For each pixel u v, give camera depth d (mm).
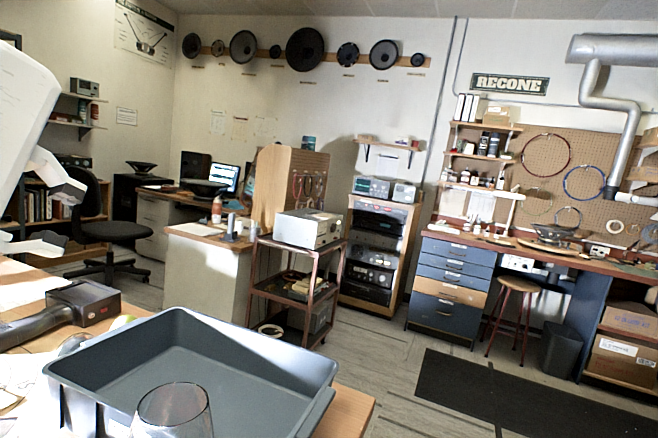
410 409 1995
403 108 3367
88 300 839
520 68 2984
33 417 562
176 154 4416
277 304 2776
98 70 3430
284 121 3829
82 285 904
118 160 3822
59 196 272
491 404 2150
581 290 2828
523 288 2565
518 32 2956
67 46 3140
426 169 3364
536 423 2040
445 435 1837
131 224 3105
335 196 3729
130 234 2843
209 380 708
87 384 612
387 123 3439
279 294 2151
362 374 2255
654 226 2763
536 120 2992
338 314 3073
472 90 3136
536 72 2947
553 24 2863
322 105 3651
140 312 935
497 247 2563
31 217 2903
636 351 2403
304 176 2649
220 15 3941
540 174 3011
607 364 2479
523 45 2956
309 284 2163
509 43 2990
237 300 2188
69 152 3343
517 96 3019
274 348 718
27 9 2824
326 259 3572
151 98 4035
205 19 4017
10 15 2735
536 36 2915
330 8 3316
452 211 3304
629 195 2688
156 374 701
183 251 2238
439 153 3303
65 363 571
